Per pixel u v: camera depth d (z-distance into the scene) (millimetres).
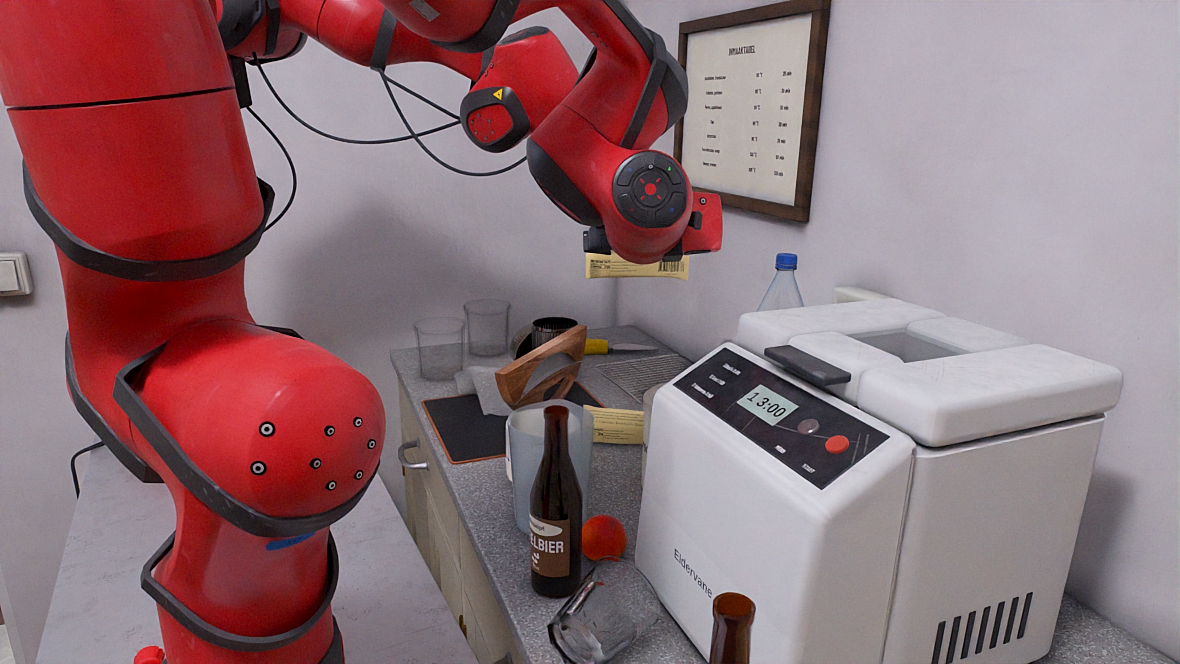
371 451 430
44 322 1455
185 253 398
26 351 1457
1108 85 738
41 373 1477
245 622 468
